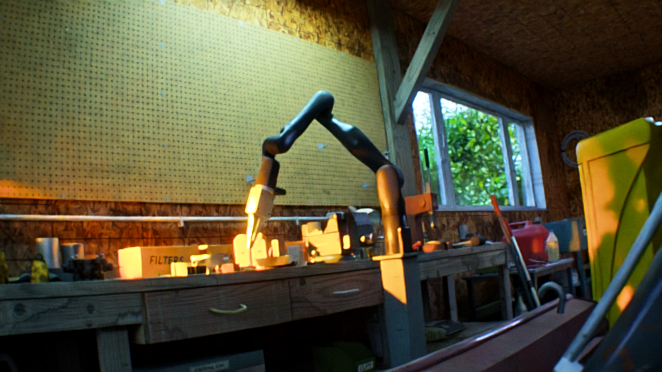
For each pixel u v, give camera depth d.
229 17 2.734
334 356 2.299
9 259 1.742
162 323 1.518
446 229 4.016
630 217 2.719
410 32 4.142
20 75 1.853
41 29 1.941
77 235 1.974
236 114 2.668
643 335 0.319
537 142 5.873
